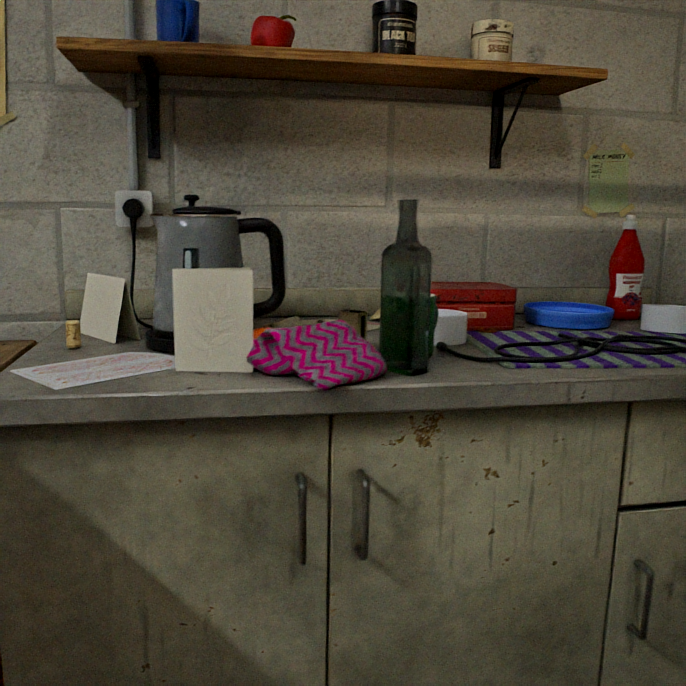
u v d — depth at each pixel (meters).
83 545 0.872
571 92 1.496
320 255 1.460
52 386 0.842
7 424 0.803
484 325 1.303
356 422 0.910
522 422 0.956
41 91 1.300
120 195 1.329
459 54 1.436
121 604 0.896
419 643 0.992
